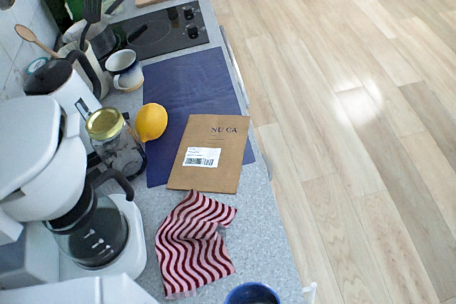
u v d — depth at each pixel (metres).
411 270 1.378
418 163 1.696
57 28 1.296
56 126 0.438
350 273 1.429
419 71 2.100
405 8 2.562
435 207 1.531
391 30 2.405
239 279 0.607
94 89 0.892
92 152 0.814
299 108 2.066
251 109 2.125
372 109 1.969
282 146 1.914
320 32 2.501
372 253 1.463
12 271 0.516
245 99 1.147
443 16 2.436
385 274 1.393
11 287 0.548
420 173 1.658
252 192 0.714
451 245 1.402
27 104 0.475
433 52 2.193
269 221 0.668
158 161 0.803
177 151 0.812
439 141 1.752
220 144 0.798
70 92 0.717
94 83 0.882
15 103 0.483
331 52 2.340
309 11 2.700
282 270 0.604
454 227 1.449
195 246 0.659
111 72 0.917
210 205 0.708
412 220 1.518
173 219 0.684
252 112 2.108
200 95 0.916
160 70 1.015
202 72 0.976
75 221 0.524
